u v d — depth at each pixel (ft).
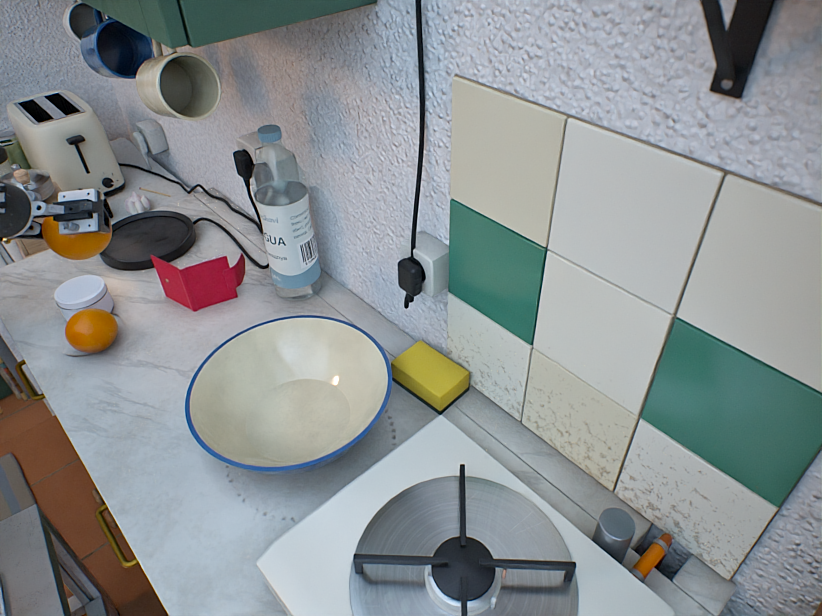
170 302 3.458
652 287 1.844
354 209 3.074
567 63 1.756
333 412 2.772
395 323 3.312
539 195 2.023
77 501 5.628
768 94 1.397
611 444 2.330
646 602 1.967
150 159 5.121
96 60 2.771
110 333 3.082
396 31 2.243
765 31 1.343
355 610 1.955
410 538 2.143
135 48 3.011
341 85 2.661
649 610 1.948
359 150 2.795
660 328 1.893
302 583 2.033
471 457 2.403
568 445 2.545
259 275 3.641
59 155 4.272
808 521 1.853
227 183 4.273
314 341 2.948
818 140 1.363
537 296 2.264
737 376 1.761
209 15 1.834
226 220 4.124
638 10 1.530
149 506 2.463
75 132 4.277
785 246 1.487
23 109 4.393
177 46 1.819
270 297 3.479
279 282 3.372
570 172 1.881
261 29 1.966
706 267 1.675
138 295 3.512
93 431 2.761
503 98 1.950
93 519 5.485
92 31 2.762
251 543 2.333
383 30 2.293
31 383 6.517
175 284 3.334
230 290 3.433
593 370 2.215
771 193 1.455
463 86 2.060
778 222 1.473
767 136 1.441
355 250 3.277
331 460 2.374
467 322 2.700
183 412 2.836
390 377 2.613
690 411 1.955
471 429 2.733
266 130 2.899
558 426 2.537
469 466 2.371
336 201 3.183
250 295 3.496
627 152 1.698
